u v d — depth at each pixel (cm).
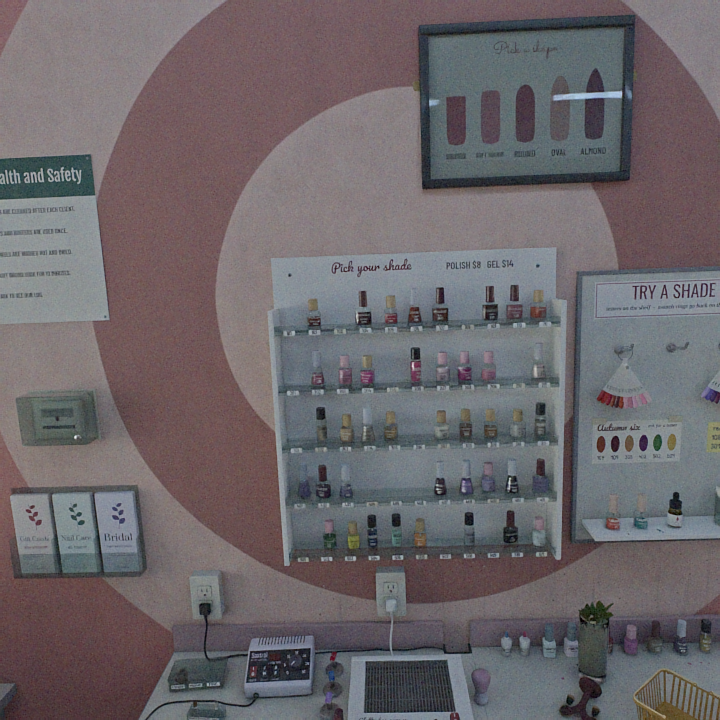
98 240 130.0
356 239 128.7
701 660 134.7
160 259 130.6
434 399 132.9
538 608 143.0
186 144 126.1
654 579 140.8
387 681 123.9
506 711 121.9
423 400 133.0
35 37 123.1
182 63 123.3
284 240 129.1
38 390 136.3
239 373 134.7
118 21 122.2
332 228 128.4
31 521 140.2
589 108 121.9
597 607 127.6
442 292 124.8
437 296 125.1
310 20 121.1
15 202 129.0
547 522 136.6
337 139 125.1
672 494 135.5
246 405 136.0
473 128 123.2
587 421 133.0
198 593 140.7
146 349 134.3
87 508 139.2
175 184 127.7
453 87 121.9
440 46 120.6
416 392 132.7
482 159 124.3
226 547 142.4
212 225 129.0
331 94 123.6
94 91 124.7
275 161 126.3
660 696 120.5
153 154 126.7
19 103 125.6
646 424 132.7
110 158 127.1
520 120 122.7
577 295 128.1
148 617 146.3
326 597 144.0
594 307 128.5
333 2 120.4
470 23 118.7
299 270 128.6
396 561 141.8
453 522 137.9
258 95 124.0
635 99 122.1
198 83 123.9
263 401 135.7
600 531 130.6
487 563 141.3
